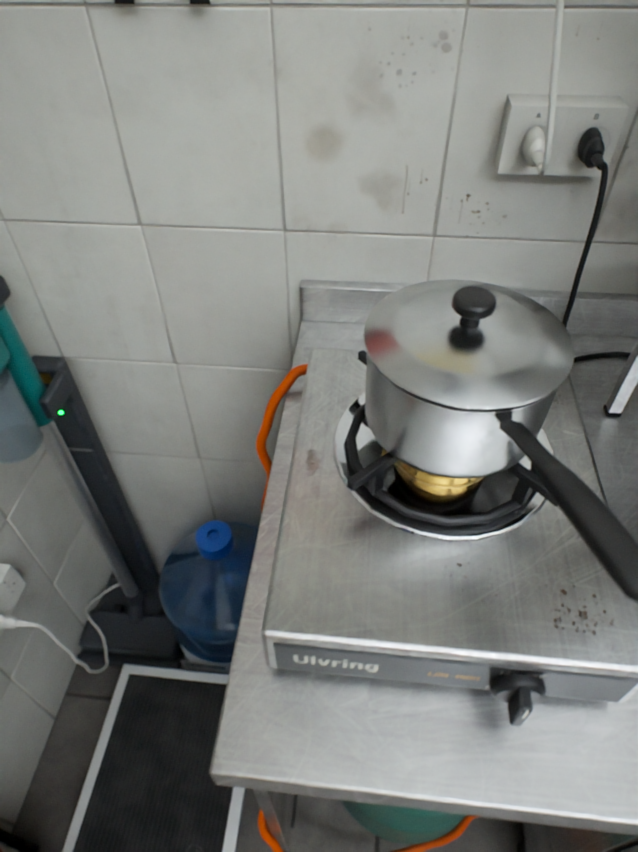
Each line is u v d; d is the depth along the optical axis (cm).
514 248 77.1
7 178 77.5
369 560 49.2
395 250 79.2
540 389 42.8
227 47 63.5
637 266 77.1
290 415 73.1
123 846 92.6
